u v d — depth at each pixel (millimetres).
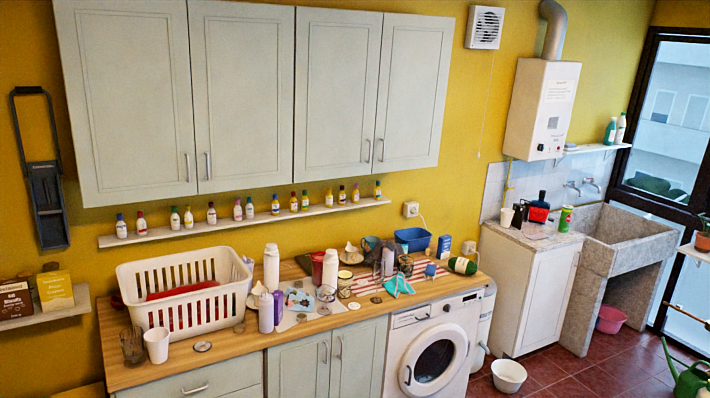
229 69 1790
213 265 2383
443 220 3078
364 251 2646
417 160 2386
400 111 2236
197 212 2250
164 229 2164
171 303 1801
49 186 1904
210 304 1892
